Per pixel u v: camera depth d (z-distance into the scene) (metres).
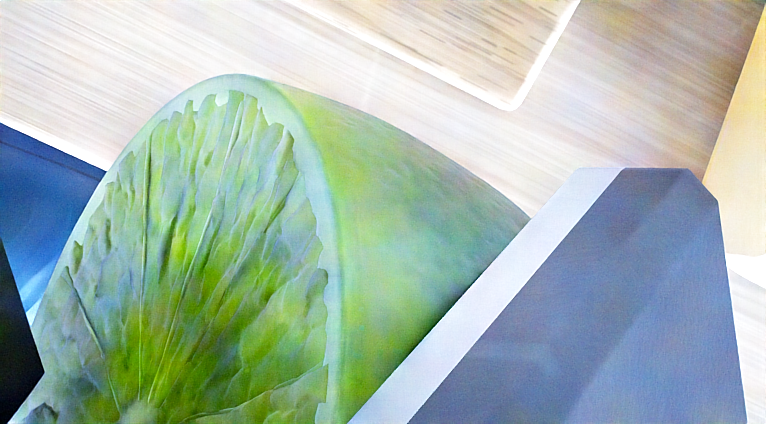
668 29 0.413
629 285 0.108
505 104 0.382
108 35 0.396
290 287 0.124
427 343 0.102
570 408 0.097
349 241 0.121
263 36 0.401
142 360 0.141
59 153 0.517
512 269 0.110
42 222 0.469
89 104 0.400
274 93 0.134
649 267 0.110
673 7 0.412
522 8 0.375
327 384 0.117
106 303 0.149
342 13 0.370
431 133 0.413
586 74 0.414
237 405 0.126
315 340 0.119
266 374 0.124
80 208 0.478
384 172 0.128
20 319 0.149
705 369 0.118
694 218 0.117
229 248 0.134
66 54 0.396
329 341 0.118
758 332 0.440
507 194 0.420
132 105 0.401
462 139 0.414
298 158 0.128
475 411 0.094
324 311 0.119
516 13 0.376
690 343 0.116
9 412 0.148
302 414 0.118
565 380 0.099
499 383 0.097
